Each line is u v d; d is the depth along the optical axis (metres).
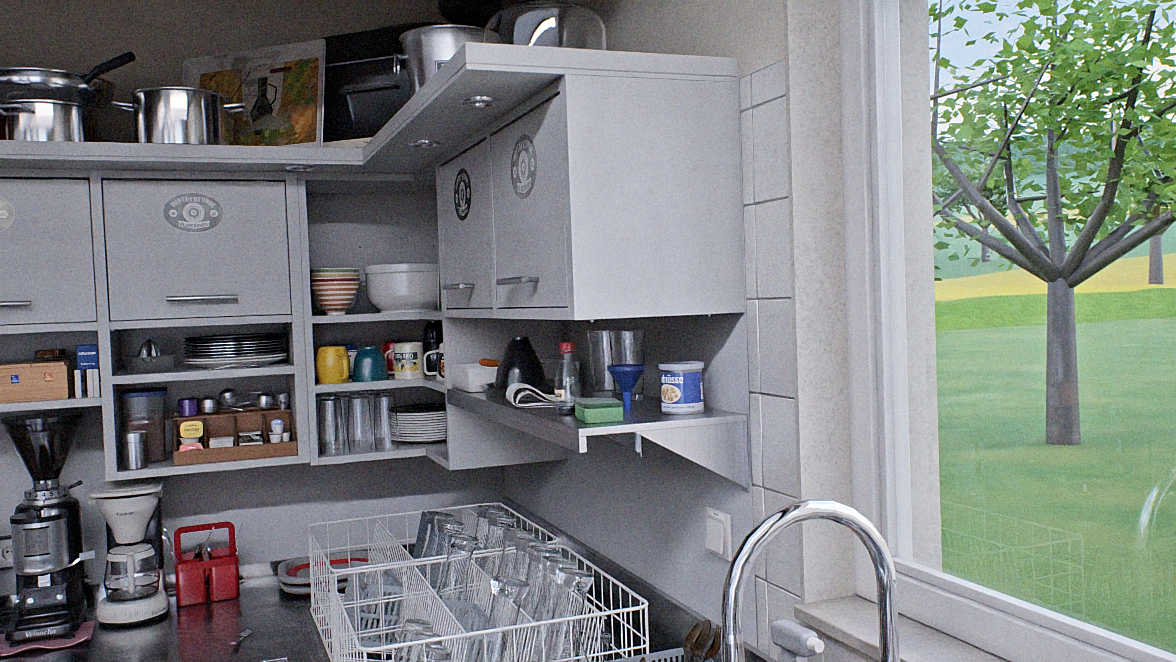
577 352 2.374
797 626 1.384
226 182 2.437
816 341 1.499
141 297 2.374
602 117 1.535
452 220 2.231
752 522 1.641
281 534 2.787
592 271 1.534
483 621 1.865
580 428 1.537
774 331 1.550
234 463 2.455
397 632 2.098
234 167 2.374
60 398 2.326
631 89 1.552
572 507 2.458
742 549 1.103
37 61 2.553
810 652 1.353
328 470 2.830
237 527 2.745
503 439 2.415
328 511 2.832
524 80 1.545
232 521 2.740
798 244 1.484
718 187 1.610
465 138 2.070
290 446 2.511
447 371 2.362
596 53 1.530
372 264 2.855
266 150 2.321
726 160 1.615
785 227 1.507
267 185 2.471
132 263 2.366
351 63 2.466
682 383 1.658
